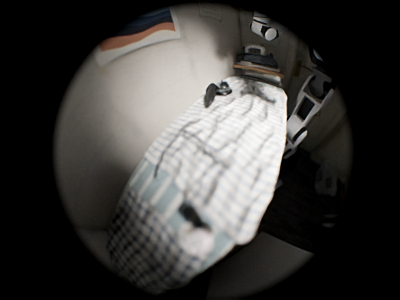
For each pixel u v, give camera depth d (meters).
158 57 0.207
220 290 0.218
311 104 0.313
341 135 0.362
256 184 0.186
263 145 0.228
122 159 0.277
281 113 0.274
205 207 0.183
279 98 0.324
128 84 0.190
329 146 0.560
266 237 0.532
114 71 0.135
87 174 0.169
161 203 0.202
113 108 0.189
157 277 0.097
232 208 0.173
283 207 0.748
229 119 0.295
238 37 0.420
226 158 0.231
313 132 0.724
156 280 0.090
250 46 0.404
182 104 0.408
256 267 0.289
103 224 0.233
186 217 0.179
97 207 0.209
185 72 0.325
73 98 0.076
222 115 0.310
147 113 0.294
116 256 0.117
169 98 0.338
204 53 0.330
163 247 0.145
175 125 0.318
